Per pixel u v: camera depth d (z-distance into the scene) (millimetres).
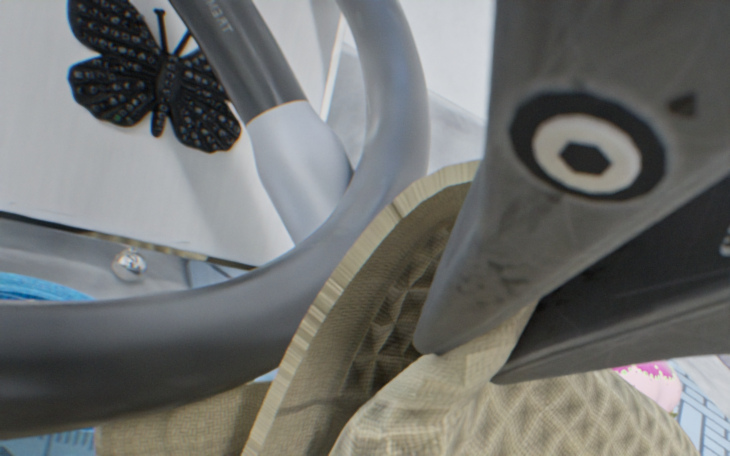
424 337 68
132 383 82
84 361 76
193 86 184
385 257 85
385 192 143
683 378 410
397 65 170
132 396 83
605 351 60
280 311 105
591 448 108
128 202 183
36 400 72
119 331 81
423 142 162
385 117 160
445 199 78
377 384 106
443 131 357
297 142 152
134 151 181
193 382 91
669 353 57
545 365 67
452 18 347
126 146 180
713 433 359
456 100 372
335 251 123
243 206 202
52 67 166
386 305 96
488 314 59
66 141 172
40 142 168
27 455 102
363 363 100
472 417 84
